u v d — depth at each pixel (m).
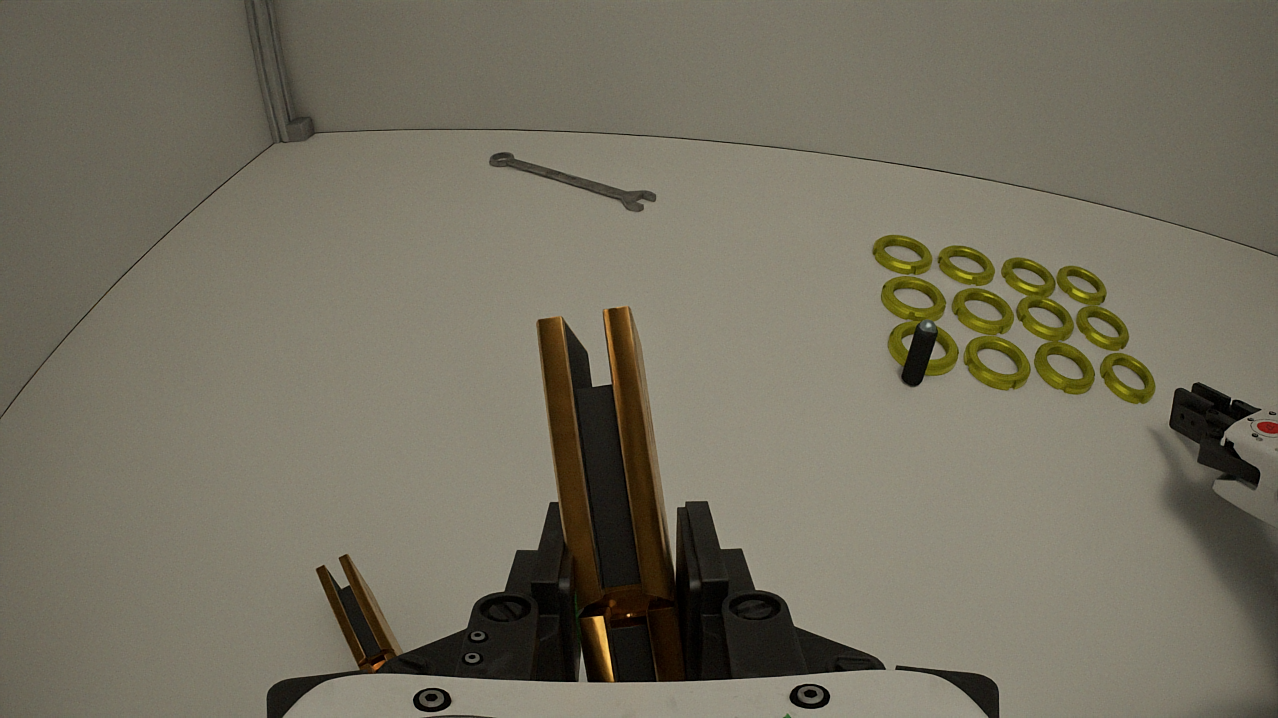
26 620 0.280
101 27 0.463
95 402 0.442
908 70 0.659
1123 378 0.465
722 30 0.674
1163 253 0.620
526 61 0.735
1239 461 0.299
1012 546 0.358
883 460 0.412
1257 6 0.455
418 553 0.361
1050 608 0.323
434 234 0.615
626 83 0.736
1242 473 0.297
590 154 0.738
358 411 0.444
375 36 0.734
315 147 0.799
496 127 0.800
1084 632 0.308
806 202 0.657
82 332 0.515
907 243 0.594
